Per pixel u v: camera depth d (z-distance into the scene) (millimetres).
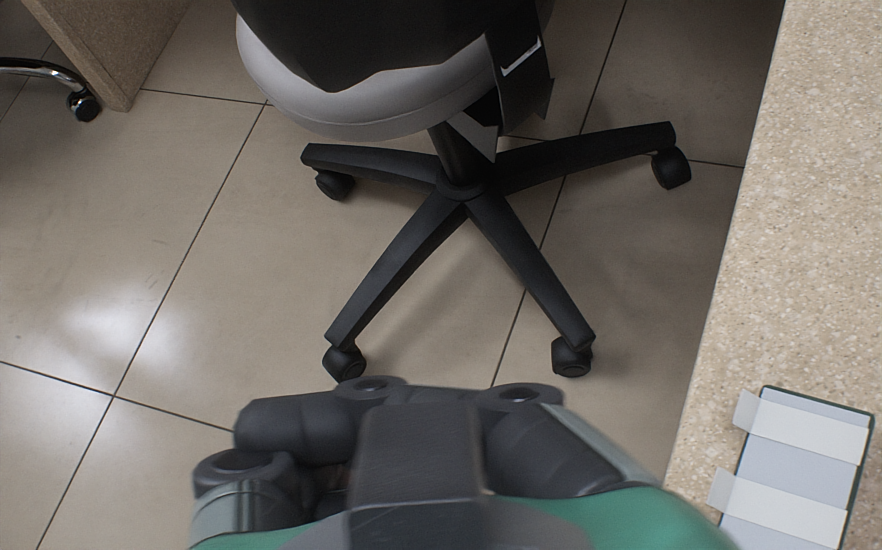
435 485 102
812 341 519
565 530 119
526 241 1375
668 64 1631
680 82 1606
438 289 1525
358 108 1040
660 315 1406
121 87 1894
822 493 455
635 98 1613
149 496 1472
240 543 131
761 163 582
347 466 208
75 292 1717
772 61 622
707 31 1645
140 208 1778
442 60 898
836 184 562
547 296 1338
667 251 1455
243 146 1790
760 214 566
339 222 1642
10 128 1990
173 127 1862
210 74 1911
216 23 1984
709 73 1600
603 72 1658
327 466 214
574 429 173
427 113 1051
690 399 522
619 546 120
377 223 1620
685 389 1341
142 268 1704
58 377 1632
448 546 99
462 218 1448
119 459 1519
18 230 1833
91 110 1915
